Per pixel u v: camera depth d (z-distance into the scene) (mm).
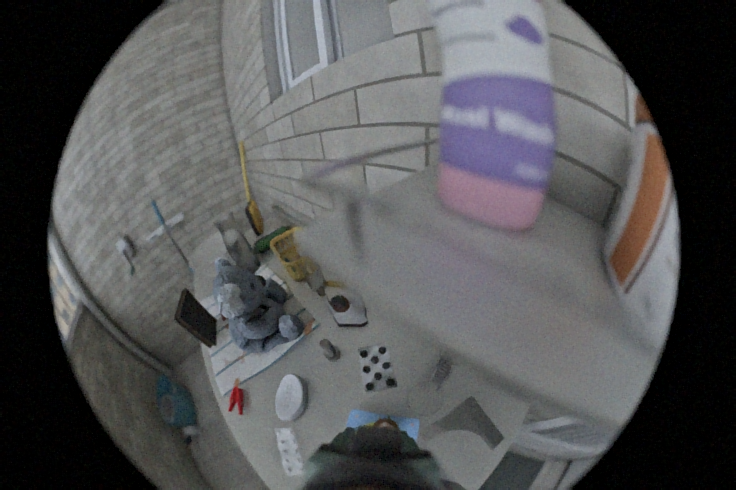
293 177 505
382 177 275
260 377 279
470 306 53
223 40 343
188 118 551
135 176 412
